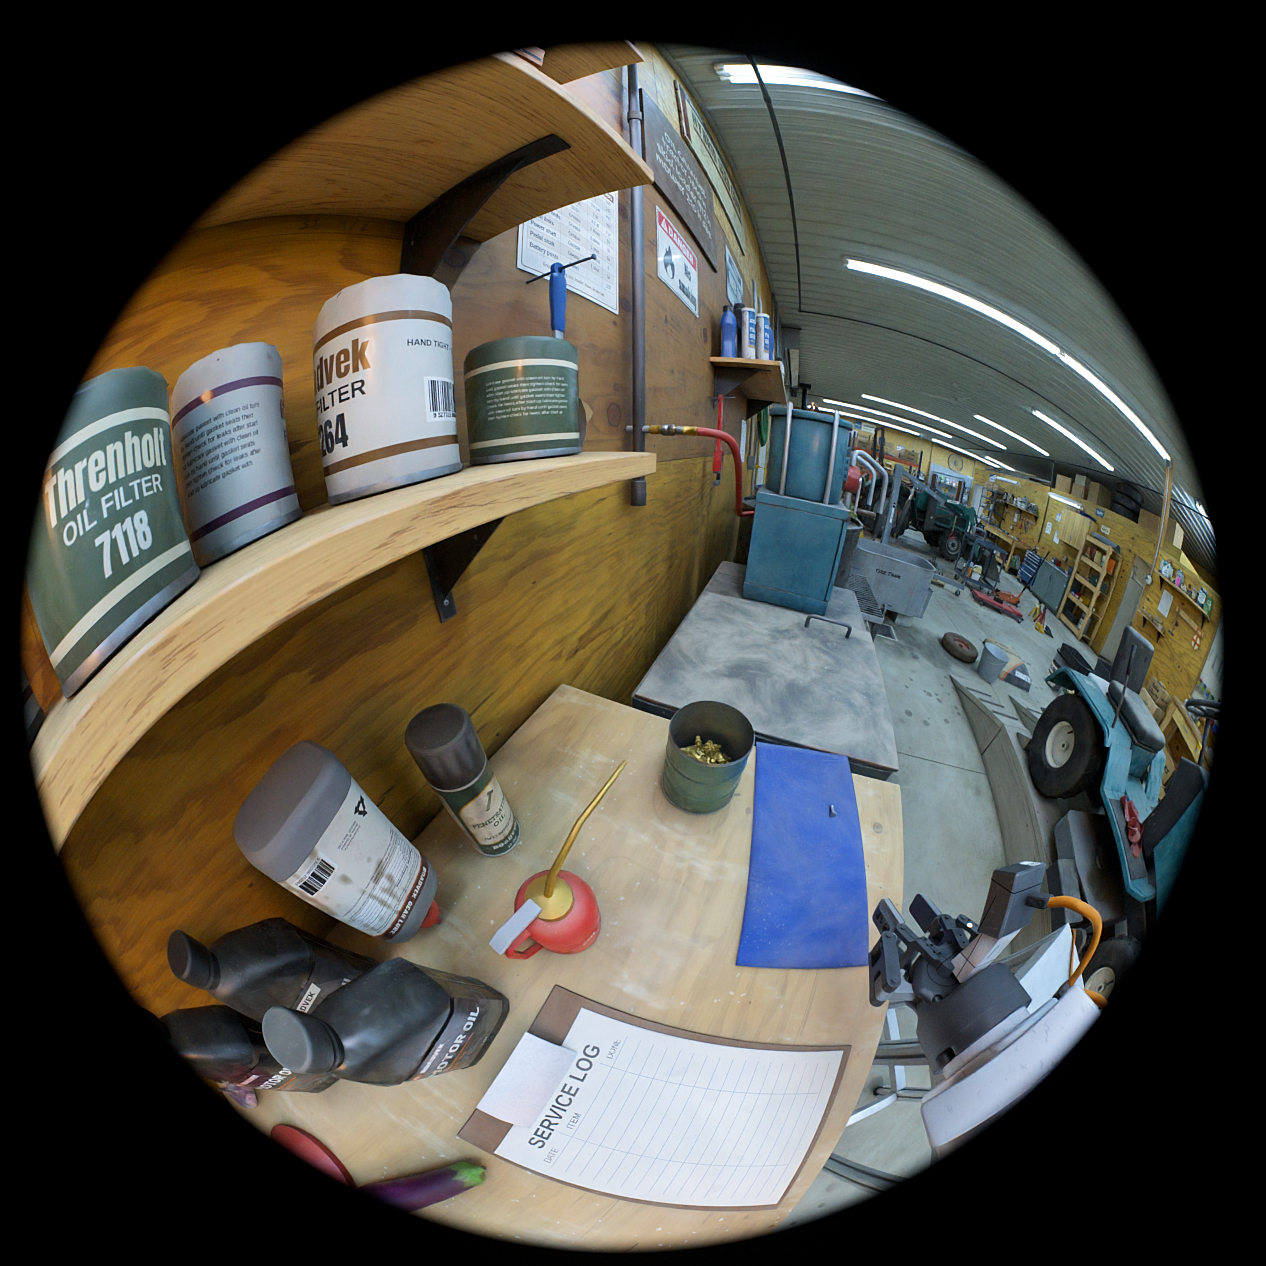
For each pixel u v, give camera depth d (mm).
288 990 77
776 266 1793
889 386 4717
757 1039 167
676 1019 199
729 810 406
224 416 62
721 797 383
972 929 110
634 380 543
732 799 420
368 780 299
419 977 129
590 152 68
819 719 569
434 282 103
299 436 158
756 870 330
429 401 142
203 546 82
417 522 105
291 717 211
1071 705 617
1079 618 2534
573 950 245
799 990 204
